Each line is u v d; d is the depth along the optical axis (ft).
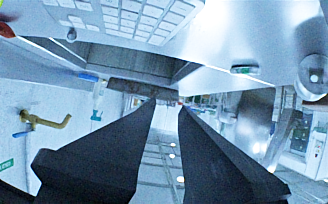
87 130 3.721
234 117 8.880
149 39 0.601
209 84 1.495
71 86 2.375
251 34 0.432
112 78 2.488
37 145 1.678
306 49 0.388
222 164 0.194
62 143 2.426
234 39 0.499
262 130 9.061
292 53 0.452
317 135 16.106
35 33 0.717
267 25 0.356
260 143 9.049
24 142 1.405
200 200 0.217
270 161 9.569
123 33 0.574
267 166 9.633
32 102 1.508
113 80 2.486
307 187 26.032
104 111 5.184
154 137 56.251
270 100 9.138
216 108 13.416
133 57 2.277
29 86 1.410
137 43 0.744
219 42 0.555
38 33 0.716
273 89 9.174
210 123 56.858
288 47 0.425
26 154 1.329
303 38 0.341
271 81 0.873
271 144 10.633
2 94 1.016
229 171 0.178
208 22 0.435
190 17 0.376
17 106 1.251
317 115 16.750
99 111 4.572
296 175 34.623
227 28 0.441
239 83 1.158
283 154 21.610
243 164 0.179
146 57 2.298
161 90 2.554
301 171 17.239
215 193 0.191
